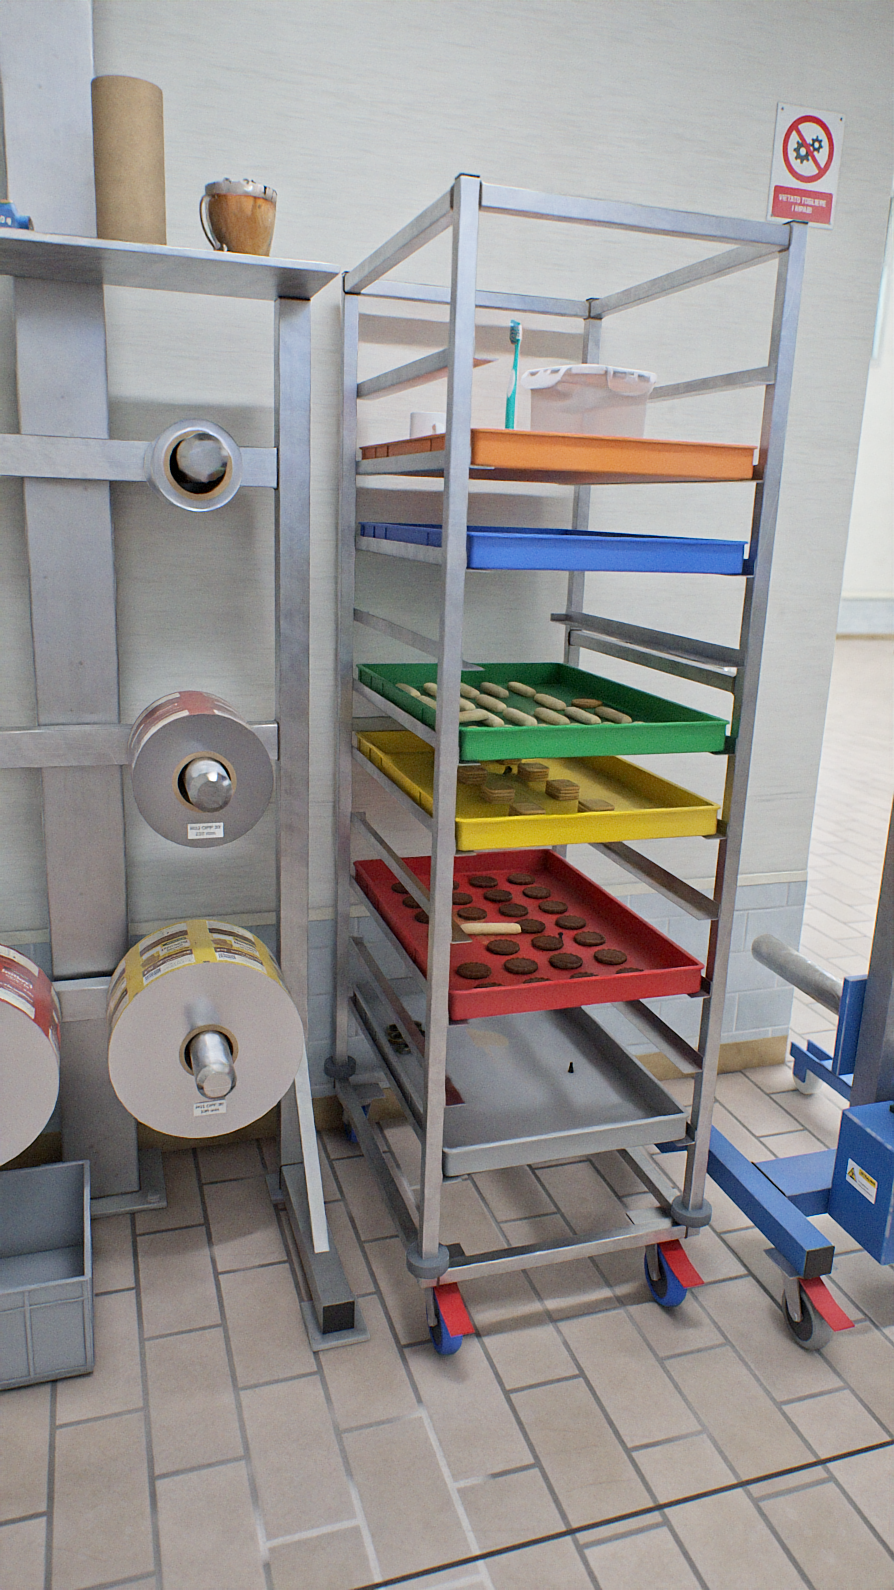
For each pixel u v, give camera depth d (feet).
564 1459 4.906
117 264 4.853
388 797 6.998
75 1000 6.016
